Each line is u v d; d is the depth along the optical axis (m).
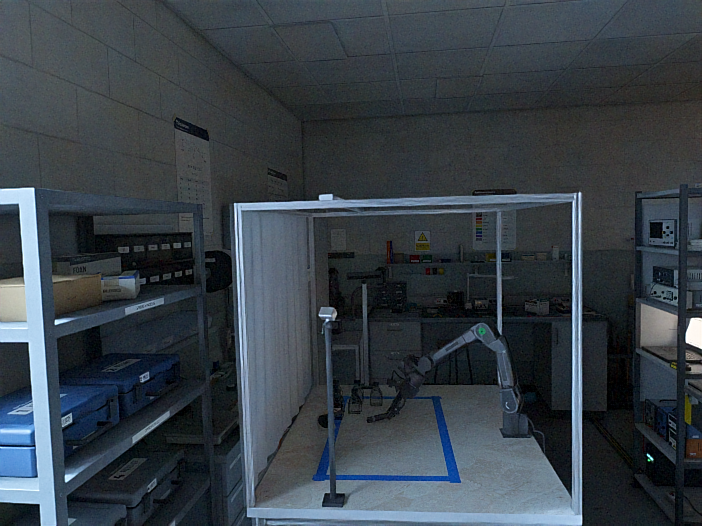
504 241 5.113
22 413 1.230
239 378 1.481
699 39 3.205
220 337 3.112
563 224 5.032
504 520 1.426
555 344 4.419
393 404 2.115
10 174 1.552
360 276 2.517
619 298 5.012
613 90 4.410
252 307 1.610
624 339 5.031
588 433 4.195
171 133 2.552
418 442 1.907
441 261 5.028
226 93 3.280
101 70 2.003
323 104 4.621
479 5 2.621
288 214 2.024
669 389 3.296
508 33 3.018
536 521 1.418
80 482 1.157
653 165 4.891
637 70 3.837
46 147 1.703
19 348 1.575
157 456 1.768
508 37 3.083
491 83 4.087
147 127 2.331
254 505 1.501
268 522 1.507
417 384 2.098
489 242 5.132
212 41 3.019
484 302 4.889
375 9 2.636
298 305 2.326
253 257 1.661
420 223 5.208
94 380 1.498
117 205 1.315
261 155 3.969
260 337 1.706
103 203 1.258
